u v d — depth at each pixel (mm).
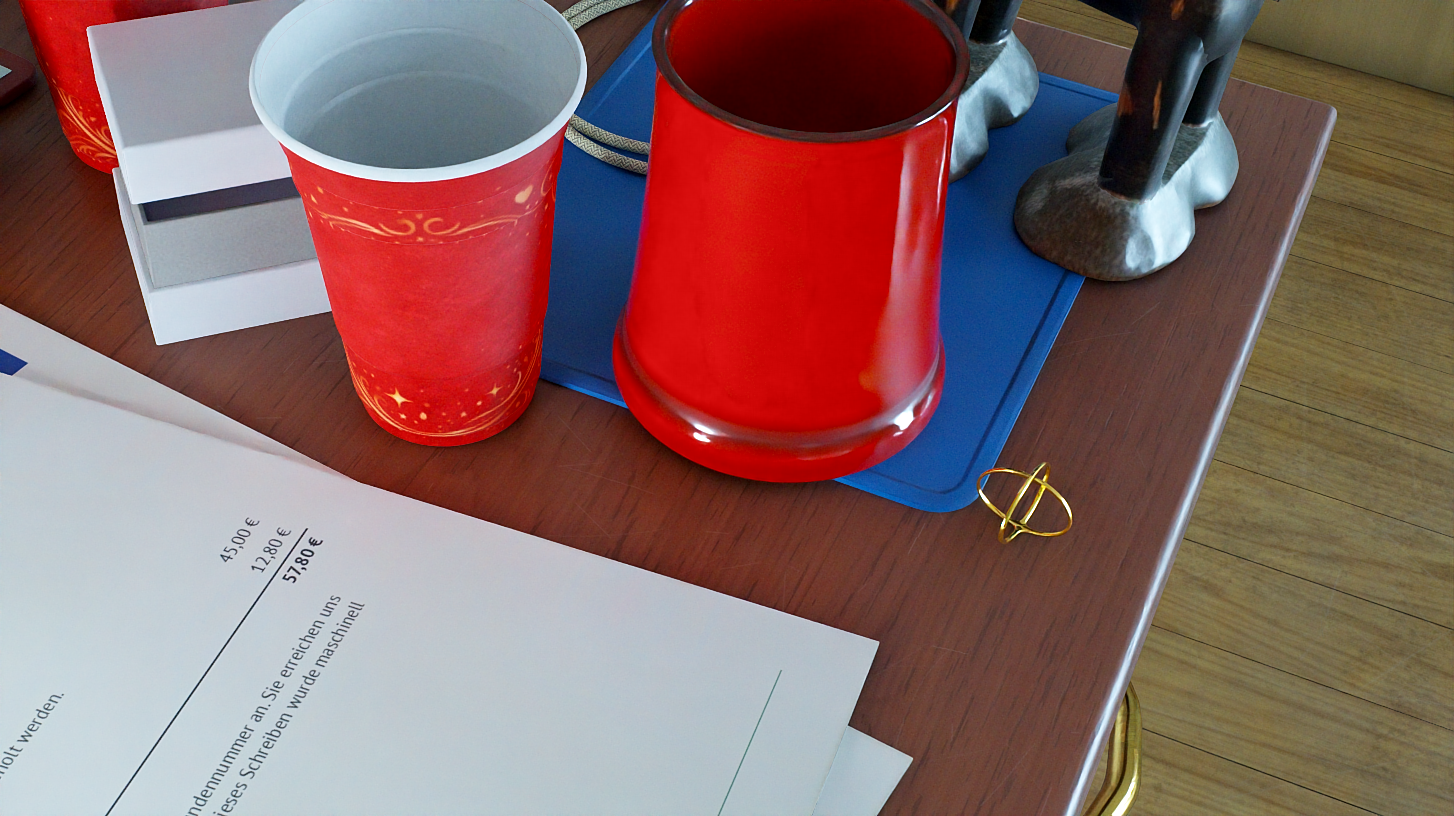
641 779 475
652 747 482
